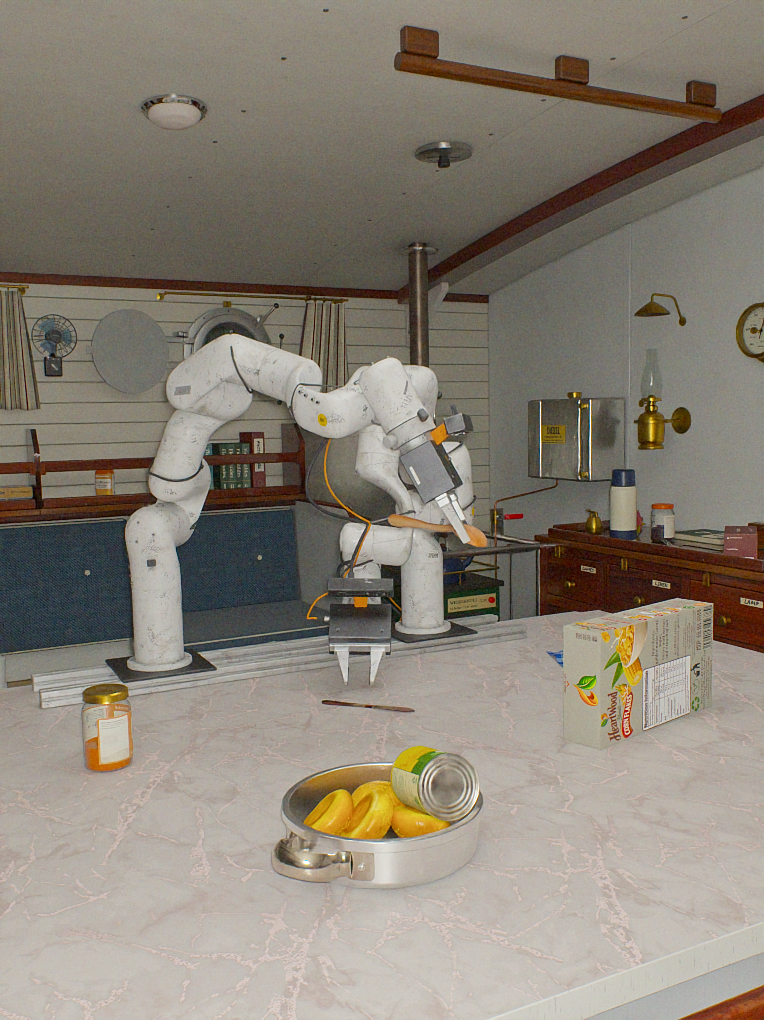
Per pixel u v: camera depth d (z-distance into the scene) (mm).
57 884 1057
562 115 2355
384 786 1200
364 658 1993
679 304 3173
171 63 1953
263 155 2504
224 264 3431
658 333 3268
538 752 1439
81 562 3397
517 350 4010
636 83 2177
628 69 2096
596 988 858
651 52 2011
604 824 1183
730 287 2976
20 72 1955
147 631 1821
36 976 882
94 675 1869
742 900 993
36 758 1458
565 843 1133
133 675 1788
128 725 1405
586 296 3592
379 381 1454
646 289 3306
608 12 1817
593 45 1964
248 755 1452
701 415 3117
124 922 974
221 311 3634
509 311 4044
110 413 3484
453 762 1103
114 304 3460
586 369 3619
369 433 1851
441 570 2104
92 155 2423
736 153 2716
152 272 3439
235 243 3223
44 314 3354
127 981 871
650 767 1369
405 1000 834
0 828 1207
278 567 3731
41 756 1466
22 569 3307
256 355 1645
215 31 1825
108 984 867
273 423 3774
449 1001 831
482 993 842
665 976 896
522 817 1208
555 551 3097
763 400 2890
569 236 3468
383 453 1842
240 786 1330
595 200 2904
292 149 2475
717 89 2236
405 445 1465
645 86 2197
